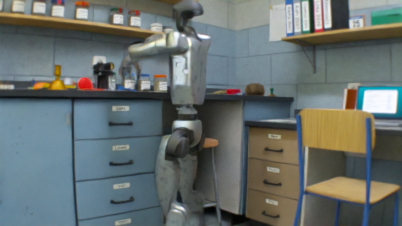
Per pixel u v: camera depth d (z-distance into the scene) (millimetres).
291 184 1827
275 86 2601
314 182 1833
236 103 2169
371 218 1954
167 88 2445
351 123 1215
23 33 1765
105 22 2121
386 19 1674
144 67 2333
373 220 1941
